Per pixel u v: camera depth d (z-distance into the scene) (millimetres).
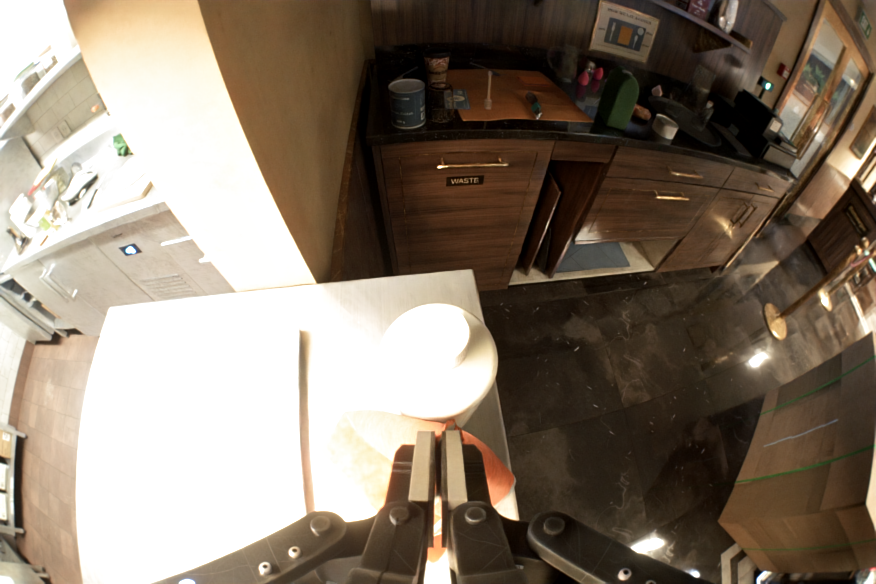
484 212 983
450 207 950
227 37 150
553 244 1328
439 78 814
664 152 790
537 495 1013
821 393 639
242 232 287
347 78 645
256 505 229
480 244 1119
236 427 271
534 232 1264
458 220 1003
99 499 179
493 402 297
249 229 286
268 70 229
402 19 838
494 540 54
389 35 884
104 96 124
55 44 307
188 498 220
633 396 1207
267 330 323
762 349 1266
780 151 750
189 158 202
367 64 946
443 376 165
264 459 256
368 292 365
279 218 281
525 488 1032
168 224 695
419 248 1101
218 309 351
